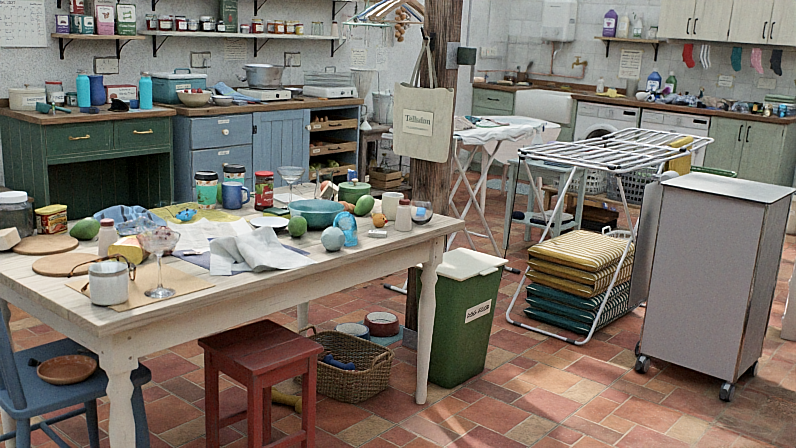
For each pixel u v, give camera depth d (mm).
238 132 4879
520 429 2905
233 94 5054
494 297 3270
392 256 2692
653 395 3238
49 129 3976
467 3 7422
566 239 4034
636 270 3457
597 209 5617
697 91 6948
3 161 4293
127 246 2183
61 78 4468
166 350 3406
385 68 6681
